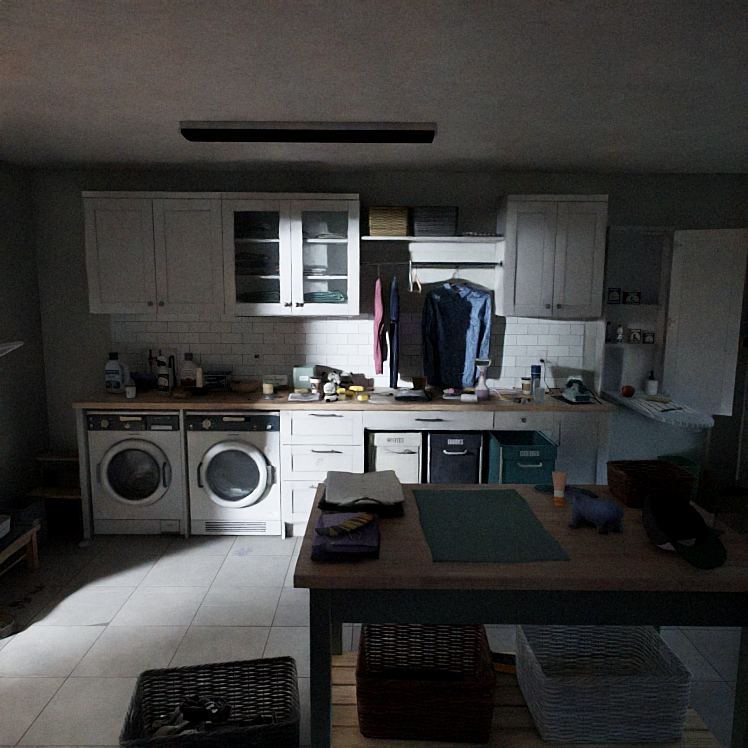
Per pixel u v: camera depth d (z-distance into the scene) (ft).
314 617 5.910
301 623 10.401
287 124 9.903
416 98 8.594
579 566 5.921
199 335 15.054
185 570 12.254
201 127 9.911
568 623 5.951
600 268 13.766
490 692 6.623
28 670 9.146
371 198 14.597
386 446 13.649
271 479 13.534
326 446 13.406
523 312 13.912
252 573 12.141
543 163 13.355
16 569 12.274
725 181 14.535
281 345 15.088
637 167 13.792
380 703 7.094
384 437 13.570
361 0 5.586
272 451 13.531
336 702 7.394
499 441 14.223
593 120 9.739
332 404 13.125
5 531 11.681
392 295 13.341
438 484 8.244
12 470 13.891
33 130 10.682
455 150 12.048
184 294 13.885
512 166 13.725
